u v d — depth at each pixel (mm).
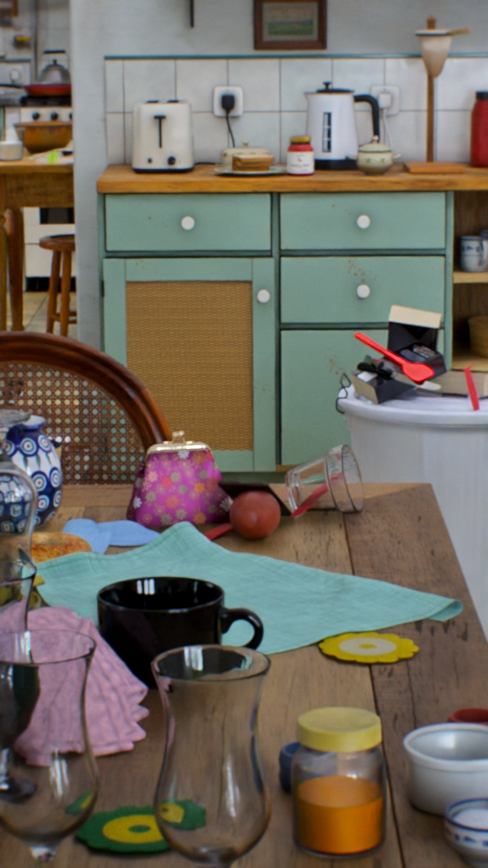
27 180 8098
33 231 10198
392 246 5954
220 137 6374
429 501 2765
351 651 2139
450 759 1791
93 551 2503
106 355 2971
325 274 5970
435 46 6002
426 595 2300
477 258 6049
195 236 5950
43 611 1987
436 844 1669
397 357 4662
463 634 2203
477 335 6179
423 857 1644
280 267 5969
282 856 1650
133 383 2960
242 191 5915
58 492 2641
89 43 6331
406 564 2468
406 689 2034
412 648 2147
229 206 5934
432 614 2262
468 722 1883
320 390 6034
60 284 10584
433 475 4550
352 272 5969
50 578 2403
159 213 5938
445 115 6360
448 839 1627
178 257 6440
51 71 10358
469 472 4539
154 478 2640
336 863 1636
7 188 8104
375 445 4615
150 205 5933
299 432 6058
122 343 6007
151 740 1904
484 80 6340
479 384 4619
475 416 4487
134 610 1999
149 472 2638
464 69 6334
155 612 1995
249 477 6143
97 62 6341
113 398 2978
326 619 2252
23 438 2612
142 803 1758
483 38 6326
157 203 5932
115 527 2614
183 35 6326
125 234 5949
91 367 2969
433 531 2614
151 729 1932
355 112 6359
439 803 1719
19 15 10583
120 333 6001
